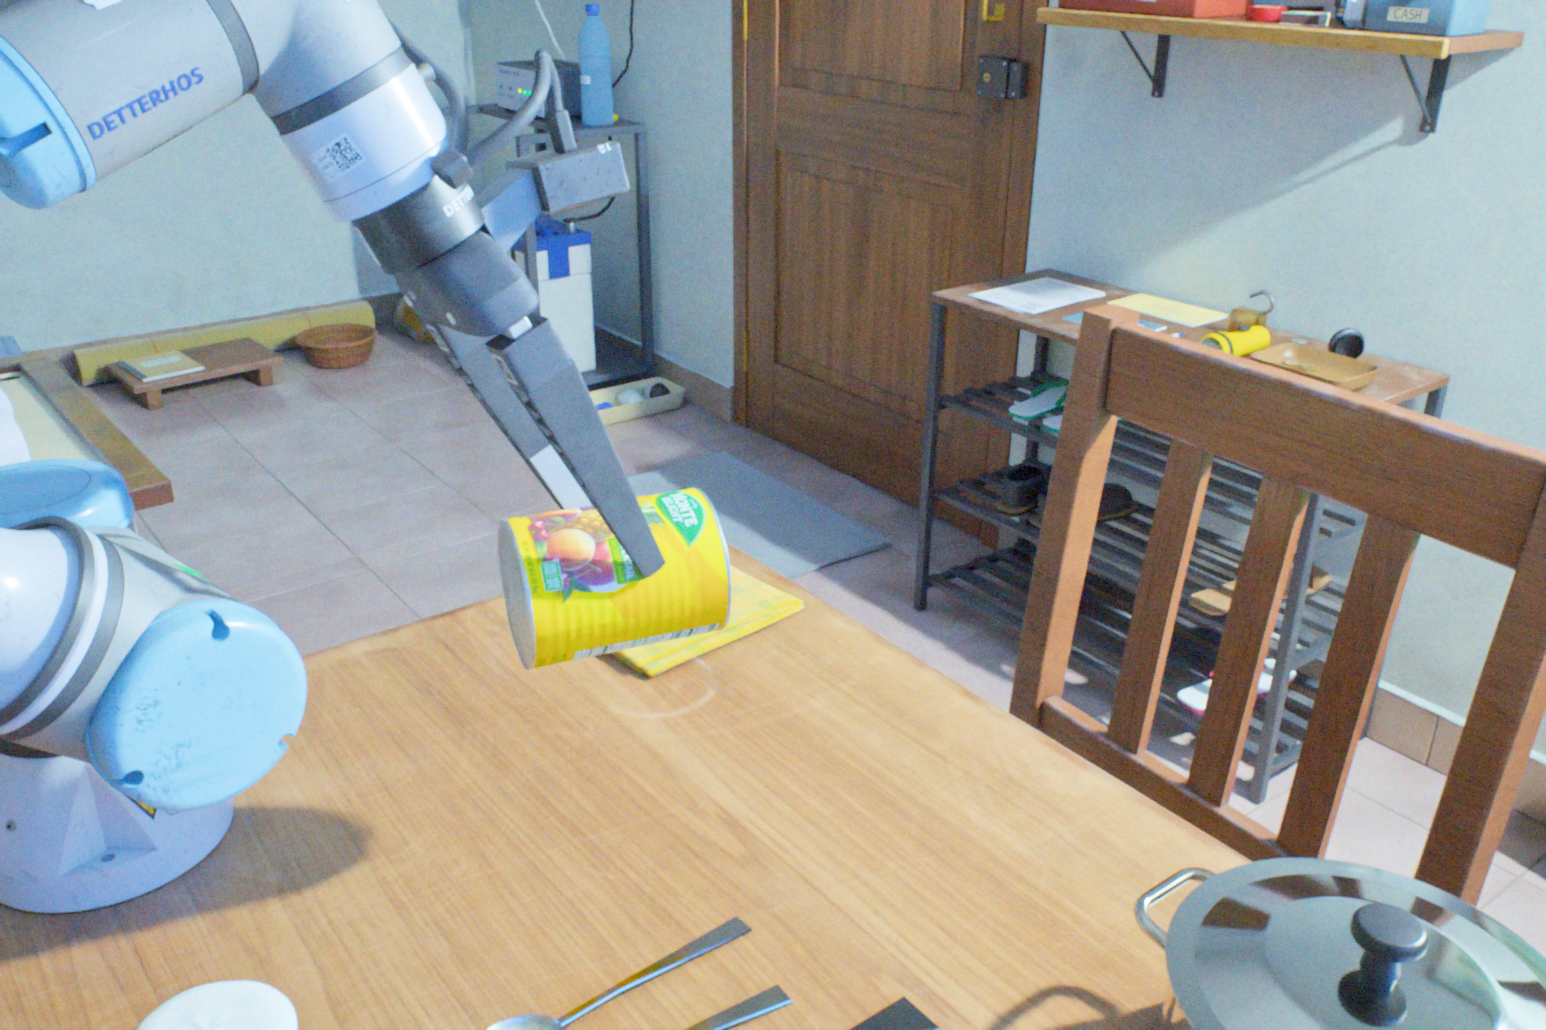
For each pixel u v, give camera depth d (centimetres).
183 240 377.2
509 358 54.9
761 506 292.2
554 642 62.9
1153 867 69.9
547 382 56.0
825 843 71.6
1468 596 193.6
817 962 63.4
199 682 54.0
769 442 329.2
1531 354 178.1
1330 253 197.7
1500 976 52.5
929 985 62.1
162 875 67.9
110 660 51.9
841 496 299.0
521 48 383.7
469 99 414.5
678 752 79.2
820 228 294.5
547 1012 60.5
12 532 51.9
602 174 59.2
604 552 63.2
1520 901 177.3
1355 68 187.8
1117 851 71.1
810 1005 60.9
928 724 82.1
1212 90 206.9
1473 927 55.8
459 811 73.9
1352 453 89.3
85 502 62.1
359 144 52.8
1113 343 105.0
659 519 64.9
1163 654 106.2
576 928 65.5
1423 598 199.4
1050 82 232.0
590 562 62.8
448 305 55.3
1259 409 94.8
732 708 83.6
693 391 352.4
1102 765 112.2
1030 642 116.0
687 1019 60.1
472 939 64.7
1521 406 180.8
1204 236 214.6
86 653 51.1
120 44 46.2
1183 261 219.0
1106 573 211.2
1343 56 188.7
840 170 285.2
